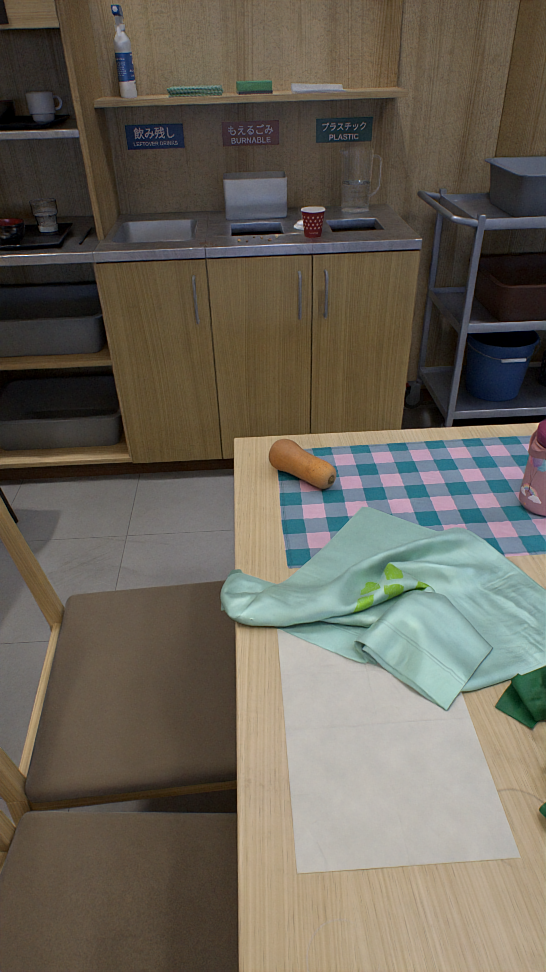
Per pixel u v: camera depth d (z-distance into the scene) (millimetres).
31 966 756
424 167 2298
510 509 1011
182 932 781
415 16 2036
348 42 2050
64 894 820
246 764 664
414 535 961
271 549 947
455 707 713
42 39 2001
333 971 514
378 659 760
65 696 1072
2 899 817
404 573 842
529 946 524
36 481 2399
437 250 2421
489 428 1225
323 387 2190
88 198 2278
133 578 1945
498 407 2437
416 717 704
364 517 1000
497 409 2379
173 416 2224
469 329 2183
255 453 1172
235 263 1927
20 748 1478
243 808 626
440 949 524
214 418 2238
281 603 824
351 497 1049
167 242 1957
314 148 2224
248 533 979
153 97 2003
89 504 2269
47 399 2627
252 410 2227
